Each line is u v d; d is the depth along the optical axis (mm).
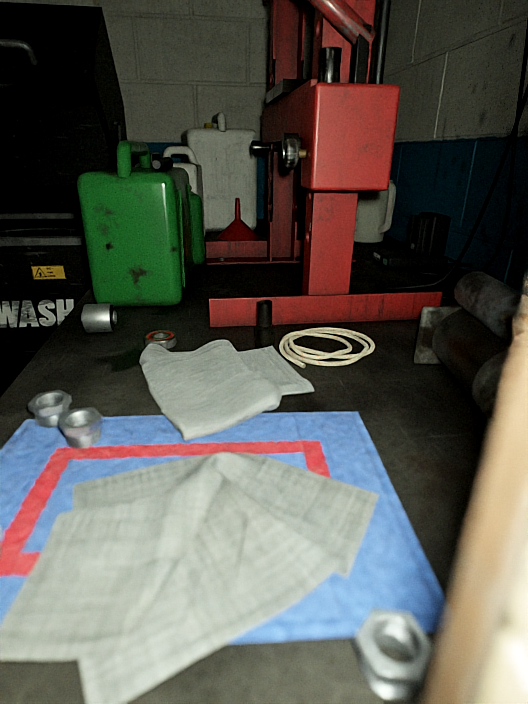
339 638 264
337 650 258
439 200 1279
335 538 326
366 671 240
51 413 446
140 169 827
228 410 466
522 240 954
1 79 1237
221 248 1178
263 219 1929
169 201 741
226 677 244
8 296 1303
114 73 1566
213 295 896
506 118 986
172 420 447
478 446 440
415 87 1391
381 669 225
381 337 699
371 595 286
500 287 487
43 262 1277
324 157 569
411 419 483
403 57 1464
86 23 1352
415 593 287
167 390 523
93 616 268
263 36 1807
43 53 1265
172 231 762
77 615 269
